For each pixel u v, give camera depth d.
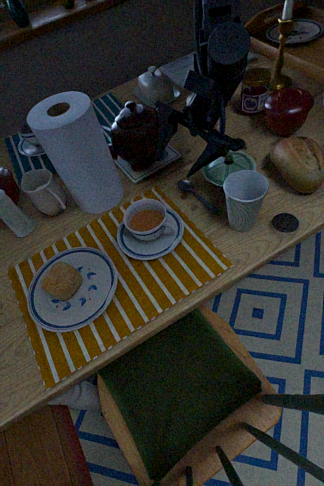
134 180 0.712
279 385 1.076
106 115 0.917
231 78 0.455
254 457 0.969
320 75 0.820
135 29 1.290
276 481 0.926
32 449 1.094
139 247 0.593
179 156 0.735
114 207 0.685
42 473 1.046
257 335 1.188
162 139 0.511
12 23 1.170
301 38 0.964
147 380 0.664
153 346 0.711
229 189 0.552
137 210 0.597
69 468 1.041
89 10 1.139
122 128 0.656
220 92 0.466
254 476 0.942
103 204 0.664
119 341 0.498
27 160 0.848
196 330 0.722
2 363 0.513
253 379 0.647
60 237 0.660
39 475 1.044
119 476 1.000
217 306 1.286
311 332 1.161
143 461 0.599
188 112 0.491
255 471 0.949
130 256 0.575
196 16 0.471
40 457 1.075
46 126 0.502
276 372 1.101
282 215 0.577
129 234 0.615
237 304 1.276
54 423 1.133
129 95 0.969
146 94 0.893
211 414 0.617
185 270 0.555
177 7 1.315
